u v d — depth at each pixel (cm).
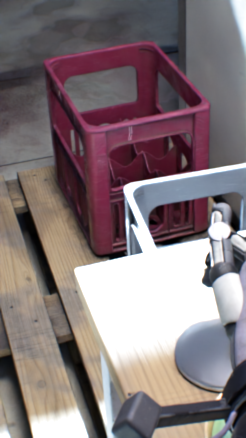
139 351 85.5
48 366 175.4
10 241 211.4
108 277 95.3
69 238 211.4
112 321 89.3
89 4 377.5
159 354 85.1
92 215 197.2
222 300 52.8
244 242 55.9
